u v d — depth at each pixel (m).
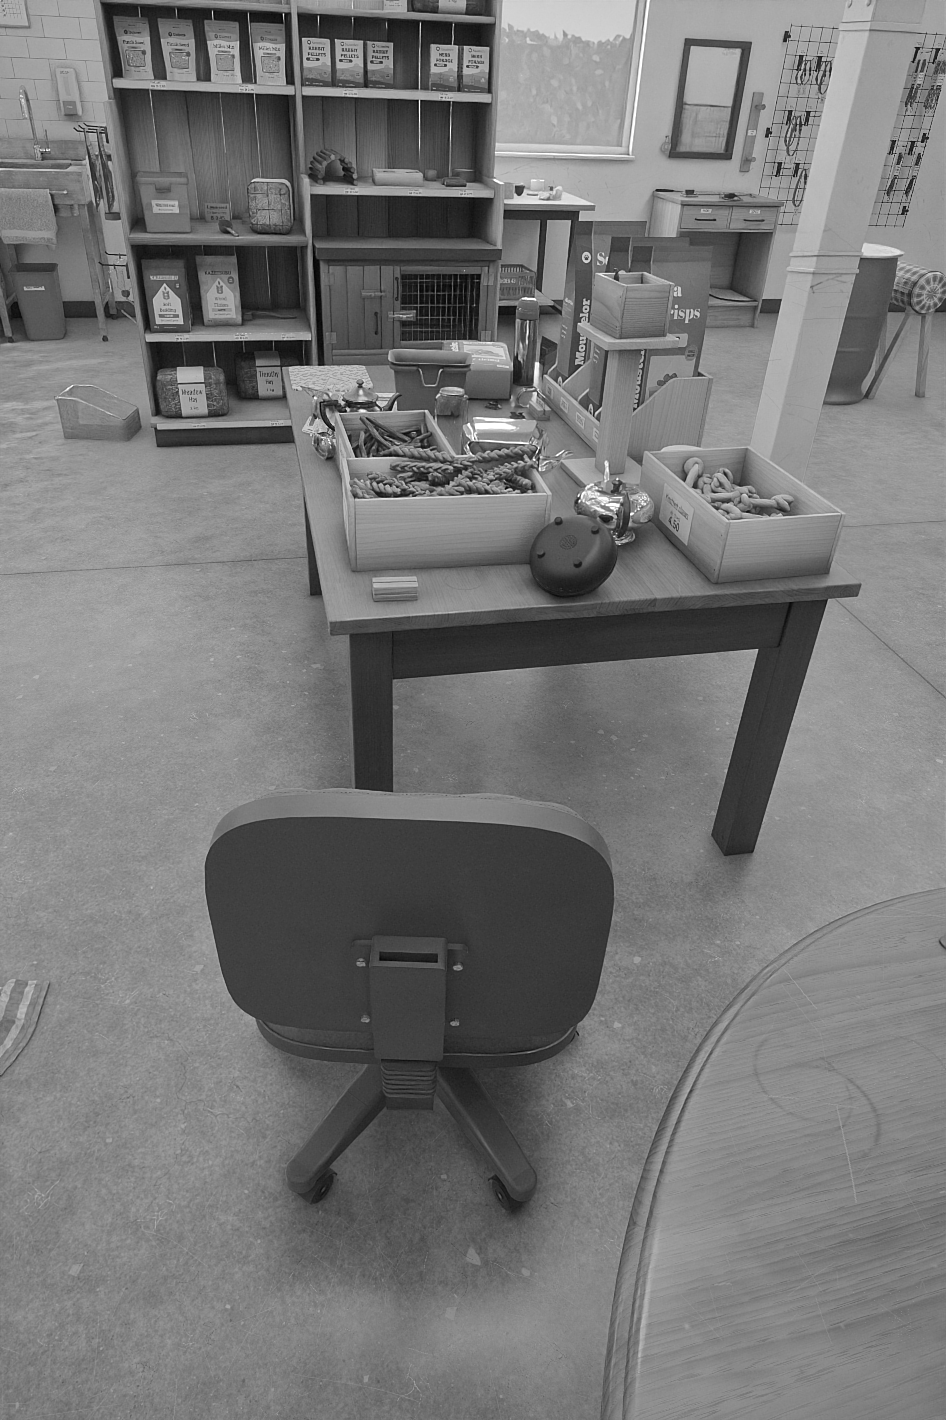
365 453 1.902
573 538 1.589
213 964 1.810
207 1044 1.664
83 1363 1.253
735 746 2.014
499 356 2.586
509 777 2.321
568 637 1.687
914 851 2.155
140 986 1.761
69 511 3.542
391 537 1.639
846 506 3.890
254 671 2.674
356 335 4.056
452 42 3.985
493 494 1.670
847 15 2.730
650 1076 1.645
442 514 1.631
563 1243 1.406
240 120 3.981
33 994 1.731
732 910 1.980
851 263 3.027
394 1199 1.450
